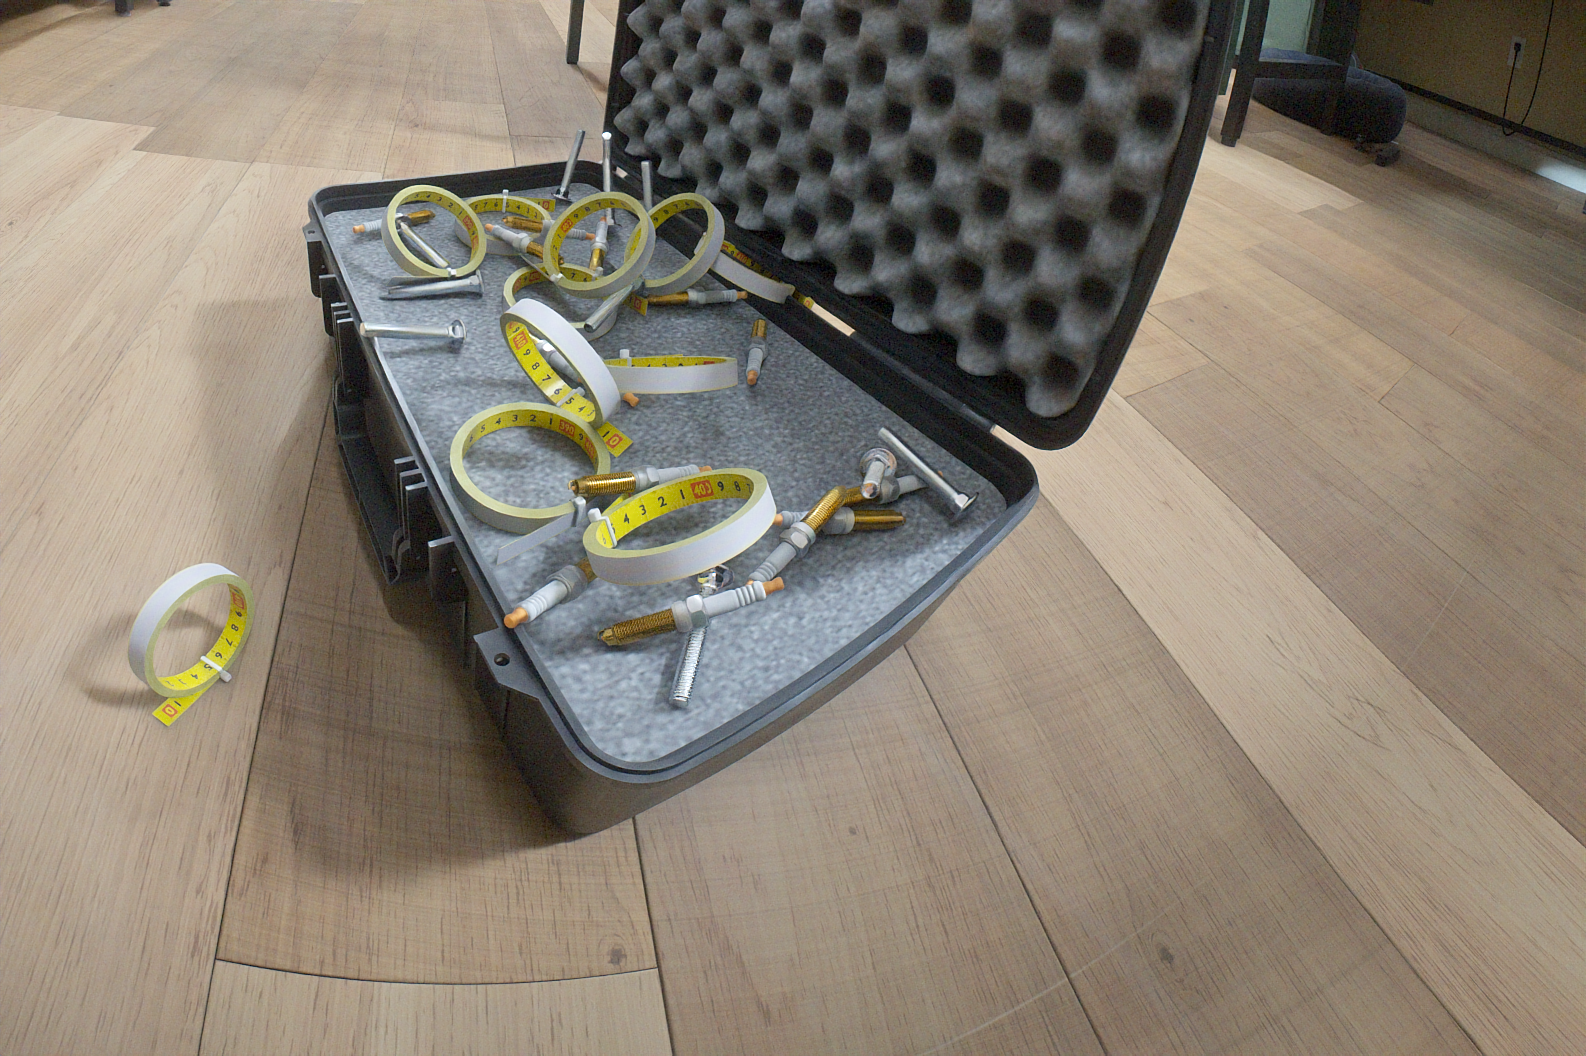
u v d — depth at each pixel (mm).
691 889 146
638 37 669
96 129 1006
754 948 104
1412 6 1175
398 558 298
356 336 404
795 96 474
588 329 417
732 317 455
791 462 314
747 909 127
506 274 506
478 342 422
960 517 246
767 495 225
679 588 240
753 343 403
